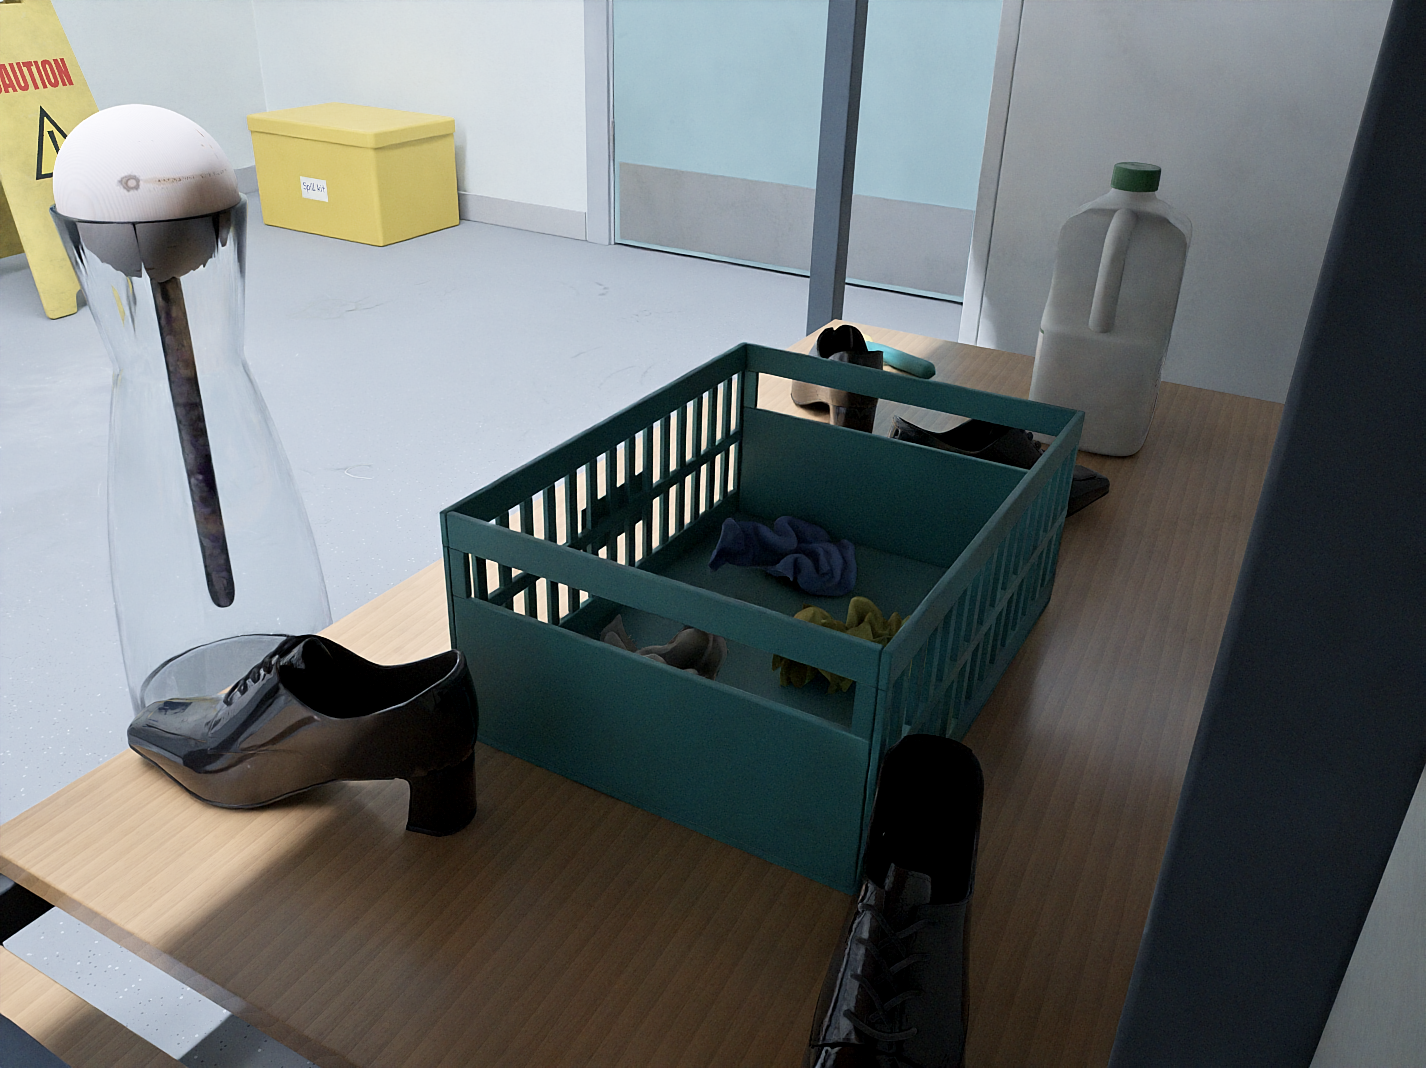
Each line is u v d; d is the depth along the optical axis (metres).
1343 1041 0.475
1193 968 0.268
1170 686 0.888
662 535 0.995
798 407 1.373
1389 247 0.194
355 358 2.129
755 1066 0.585
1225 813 0.249
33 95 2.245
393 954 0.641
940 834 0.659
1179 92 1.516
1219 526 1.128
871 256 2.579
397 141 2.772
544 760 0.778
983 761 0.802
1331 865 0.242
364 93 3.106
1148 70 1.524
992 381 1.468
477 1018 0.606
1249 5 1.442
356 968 0.632
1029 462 1.084
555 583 0.866
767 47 2.514
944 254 2.496
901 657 0.624
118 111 0.937
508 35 2.820
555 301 2.472
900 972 0.542
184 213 0.941
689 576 1.003
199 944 0.644
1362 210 0.194
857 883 0.568
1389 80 0.186
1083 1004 0.624
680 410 0.968
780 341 2.279
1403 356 0.200
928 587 0.998
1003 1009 0.620
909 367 1.470
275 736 0.705
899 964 0.536
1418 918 0.395
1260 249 1.540
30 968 0.626
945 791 0.661
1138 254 1.230
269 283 2.532
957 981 0.546
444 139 2.912
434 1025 0.601
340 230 2.863
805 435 1.045
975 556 0.715
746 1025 0.606
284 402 1.933
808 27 2.454
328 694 0.761
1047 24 1.562
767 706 0.663
